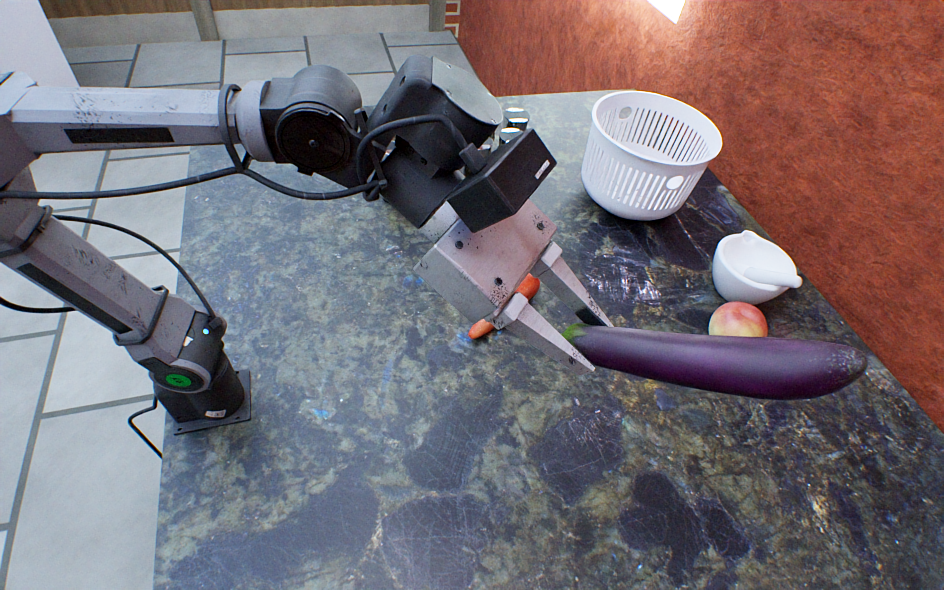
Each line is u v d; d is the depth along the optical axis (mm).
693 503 640
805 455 696
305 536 576
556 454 667
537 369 749
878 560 612
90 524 1228
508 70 2393
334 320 772
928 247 801
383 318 783
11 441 1335
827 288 988
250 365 710
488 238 385
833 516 644
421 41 3046
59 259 440
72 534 1209
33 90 344
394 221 922
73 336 1558
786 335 833
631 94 965
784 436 713
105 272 480
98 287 469
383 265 852
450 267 367
